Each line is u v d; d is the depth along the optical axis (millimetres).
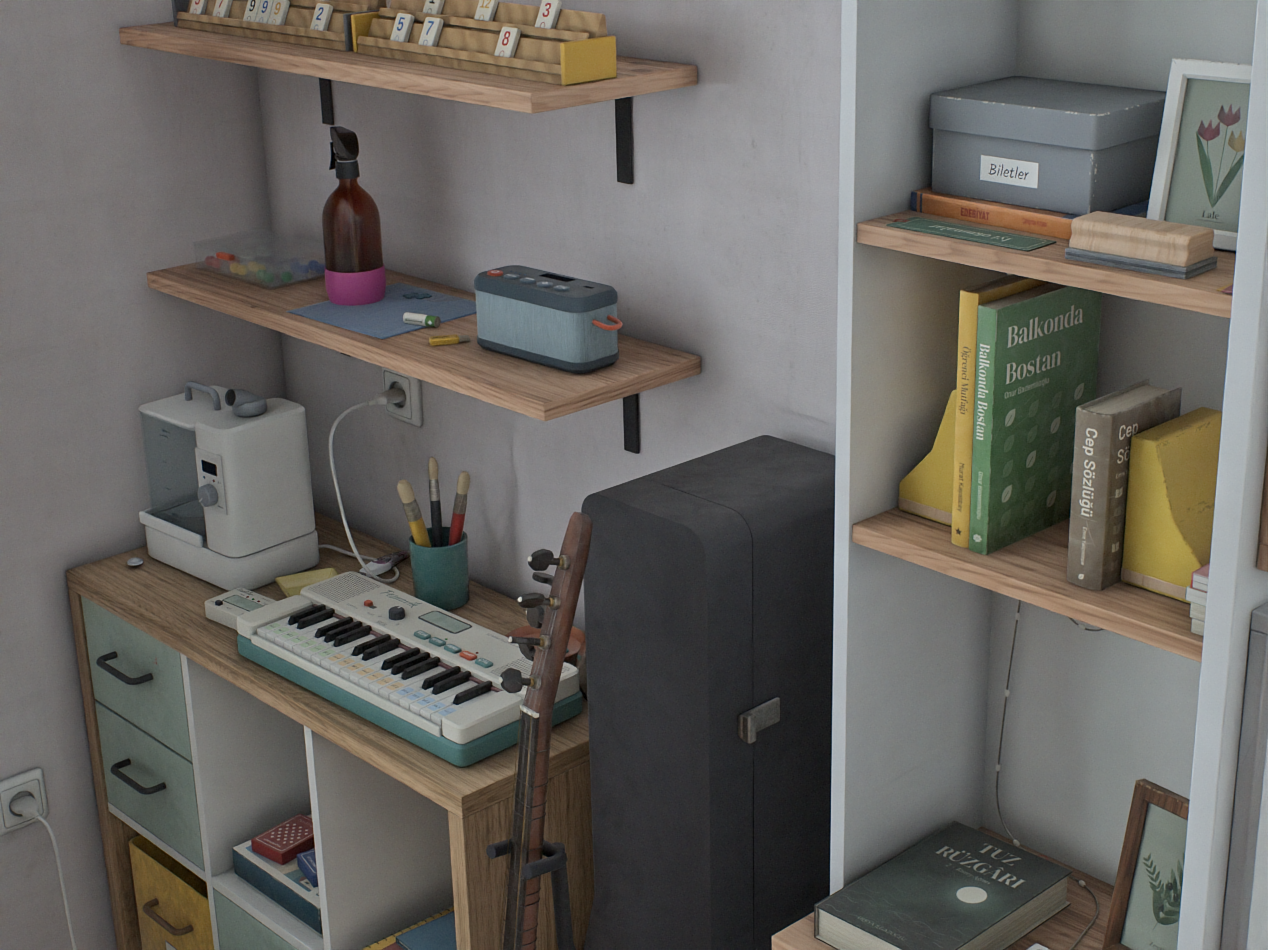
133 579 2778
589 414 2480
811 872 2187
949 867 1973
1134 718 1929
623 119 2284
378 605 2518
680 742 2031
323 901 2488
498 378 2230
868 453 1827
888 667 1931
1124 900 1867
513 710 2259
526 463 2607
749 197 2172
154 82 2745
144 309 2820
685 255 2273
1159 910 1842
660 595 1994
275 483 2708
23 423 2733
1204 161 1610
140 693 2741
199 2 2590
